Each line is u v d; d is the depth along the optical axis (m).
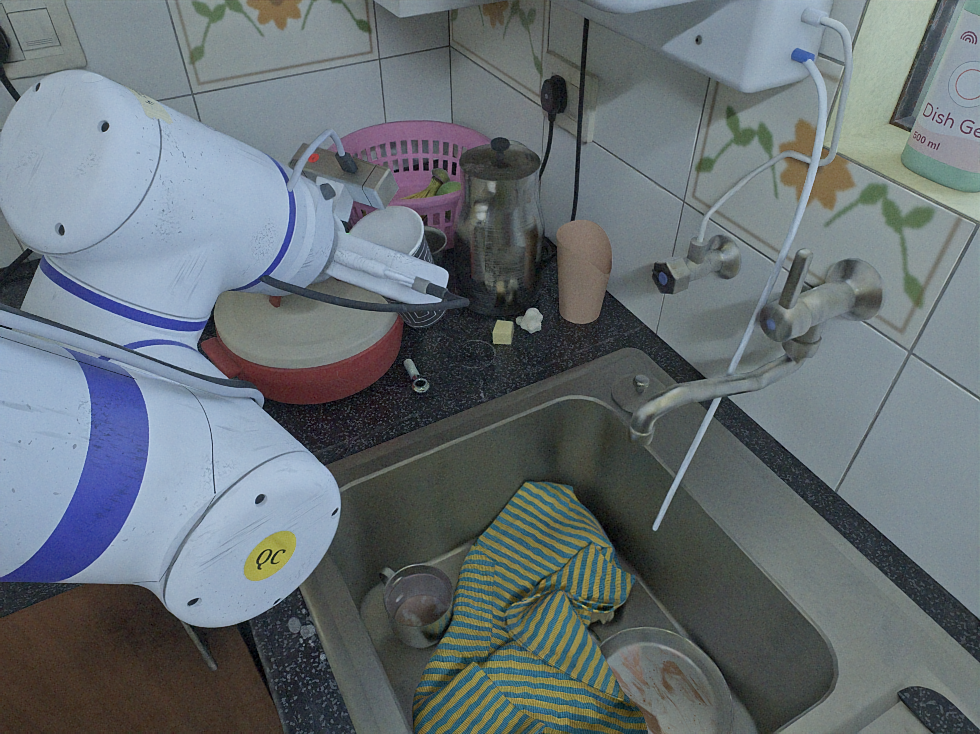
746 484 0.766
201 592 0.330
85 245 0.367
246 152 0.449
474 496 0.887
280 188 0.466
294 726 0.584
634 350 0.926
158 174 0.371
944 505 0.645
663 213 0.859
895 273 0.612
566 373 0.894
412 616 0.859
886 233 0.607
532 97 1.033
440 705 0.751
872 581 0.679
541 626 0.807
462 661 0.803
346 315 0.837
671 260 0.750
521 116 1.078
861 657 0.625
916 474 0.661
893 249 0.607
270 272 0.482
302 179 0.507
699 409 0.846
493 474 0.881
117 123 0.354
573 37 0.902
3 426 0.244
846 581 0.680
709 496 0.754
